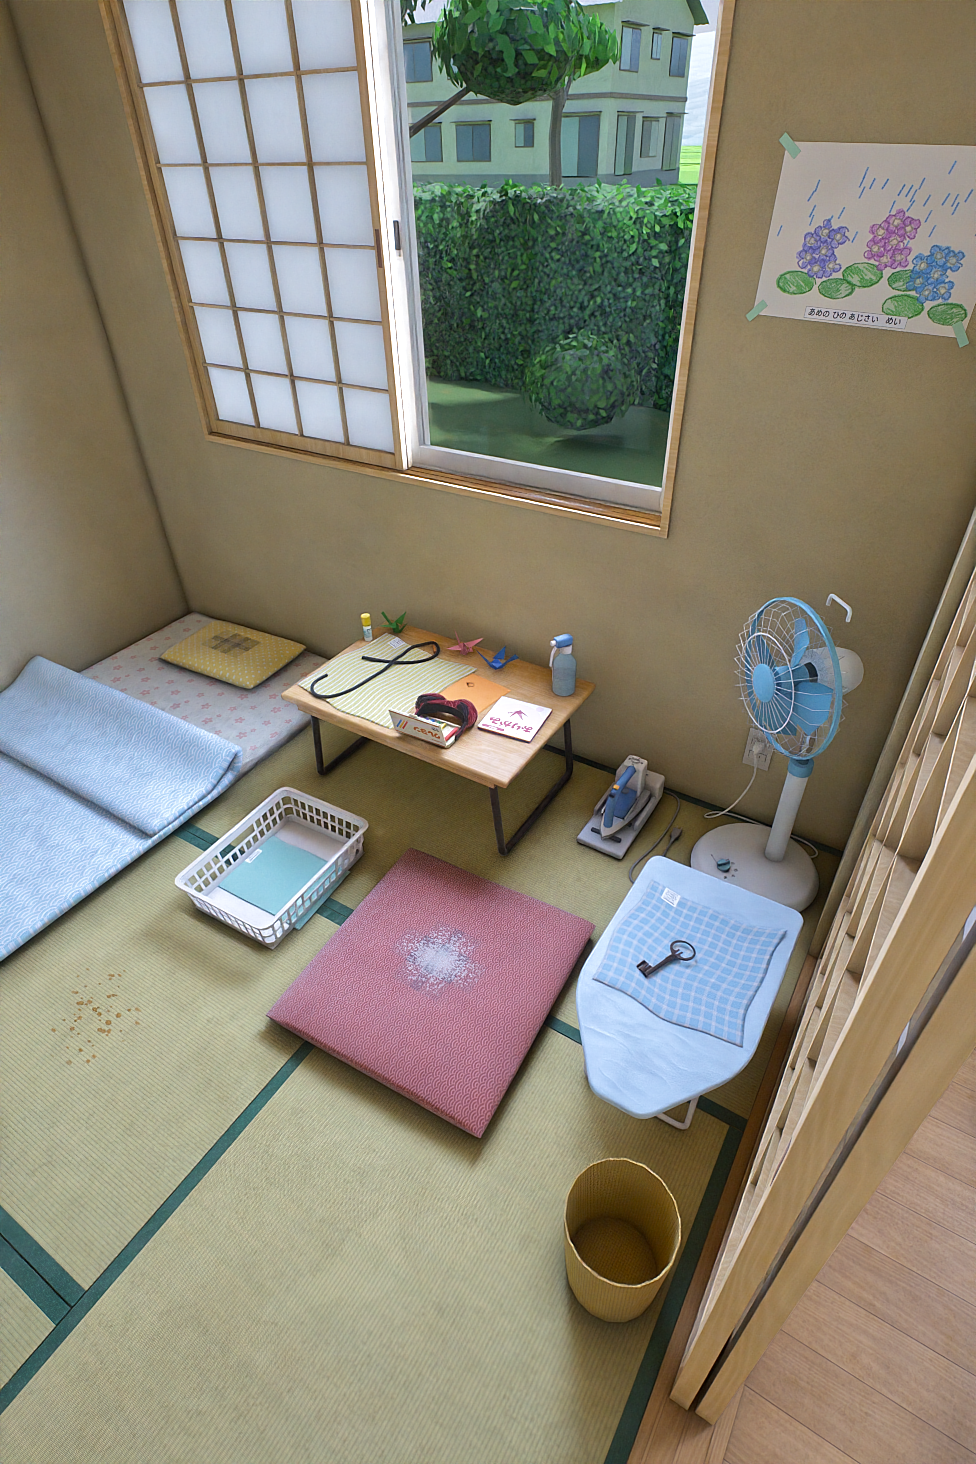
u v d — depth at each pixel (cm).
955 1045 54.1
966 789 43.1
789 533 182.7
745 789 230.5
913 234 141.3
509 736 211.4
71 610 295.6
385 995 180.8
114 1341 134.9
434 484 230.3
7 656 280.2
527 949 191.0
